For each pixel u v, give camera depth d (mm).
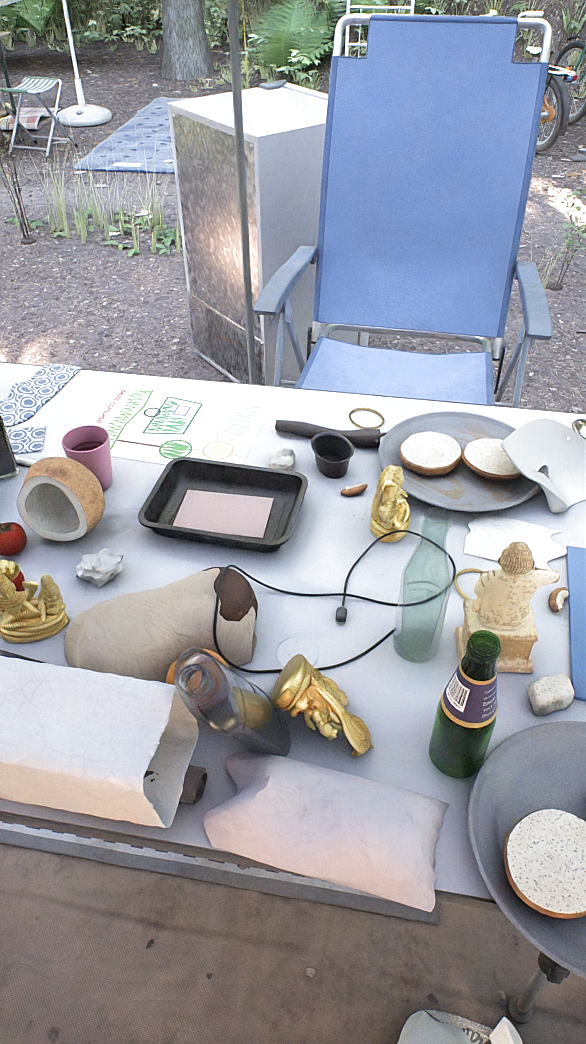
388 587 947
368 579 957
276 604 926
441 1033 1053
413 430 1191
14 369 1368
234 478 1094
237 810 682
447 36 1773
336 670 849
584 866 649
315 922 1286
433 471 1095
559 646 873
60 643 882
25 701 700
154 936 1272
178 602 830
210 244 2363
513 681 836
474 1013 1182
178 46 6287
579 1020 1175
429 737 783
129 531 1031
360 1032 1165
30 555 996
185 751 737
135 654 798
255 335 2366
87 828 711
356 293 2024
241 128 1518
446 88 1807
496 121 1802
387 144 1871
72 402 1282
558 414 1242
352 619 907
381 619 906
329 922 1285
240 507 1060
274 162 2012
